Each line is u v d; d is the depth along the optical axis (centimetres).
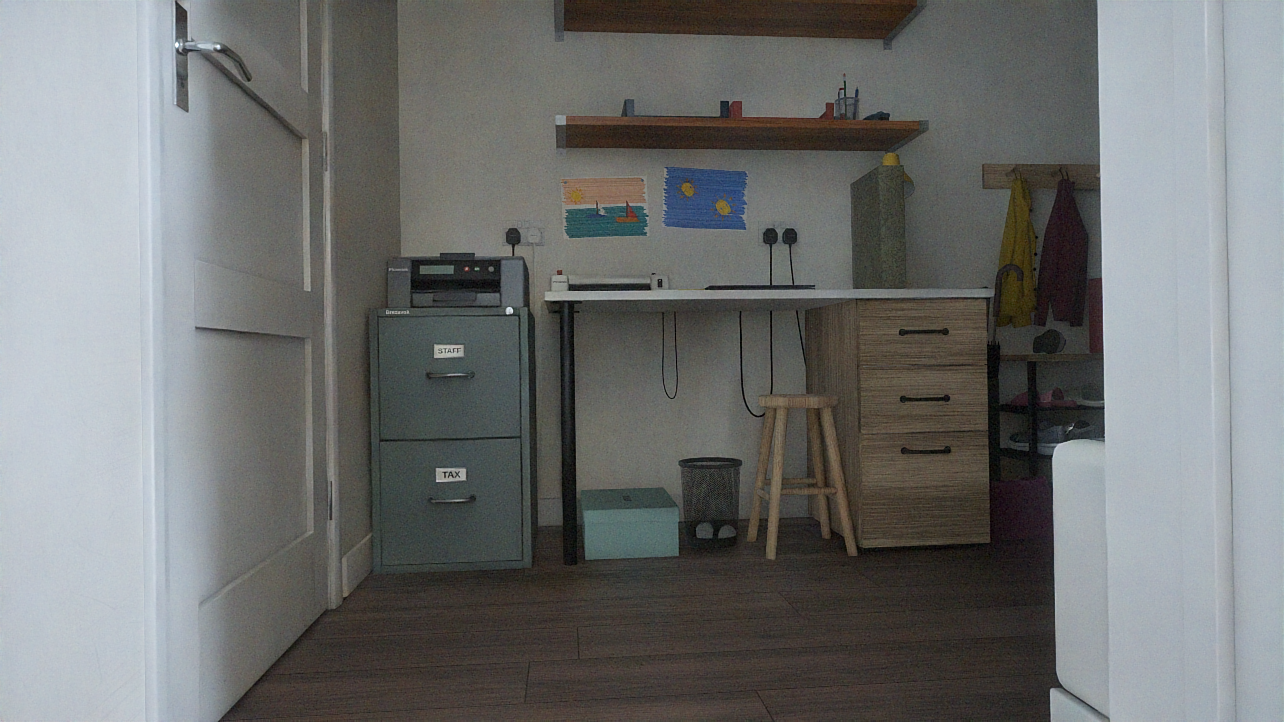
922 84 299.4
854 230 254.8
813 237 294.9
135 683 104.6
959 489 237.8
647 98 289.2
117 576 100.8
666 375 289.3
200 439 127.9
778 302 246.7
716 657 156.4
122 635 101.7
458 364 224.6
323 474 187.7
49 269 88.3
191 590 121.0
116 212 101.8
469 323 225.0
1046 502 254.2
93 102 97.1
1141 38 57.8
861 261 249.1
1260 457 48.4
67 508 90.9
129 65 105.4
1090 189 304.9
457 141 282.5
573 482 229.0
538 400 284.7
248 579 142.7
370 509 231.4
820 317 270.1
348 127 213.6
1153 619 57.4
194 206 127.1
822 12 273.5
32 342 85.3
